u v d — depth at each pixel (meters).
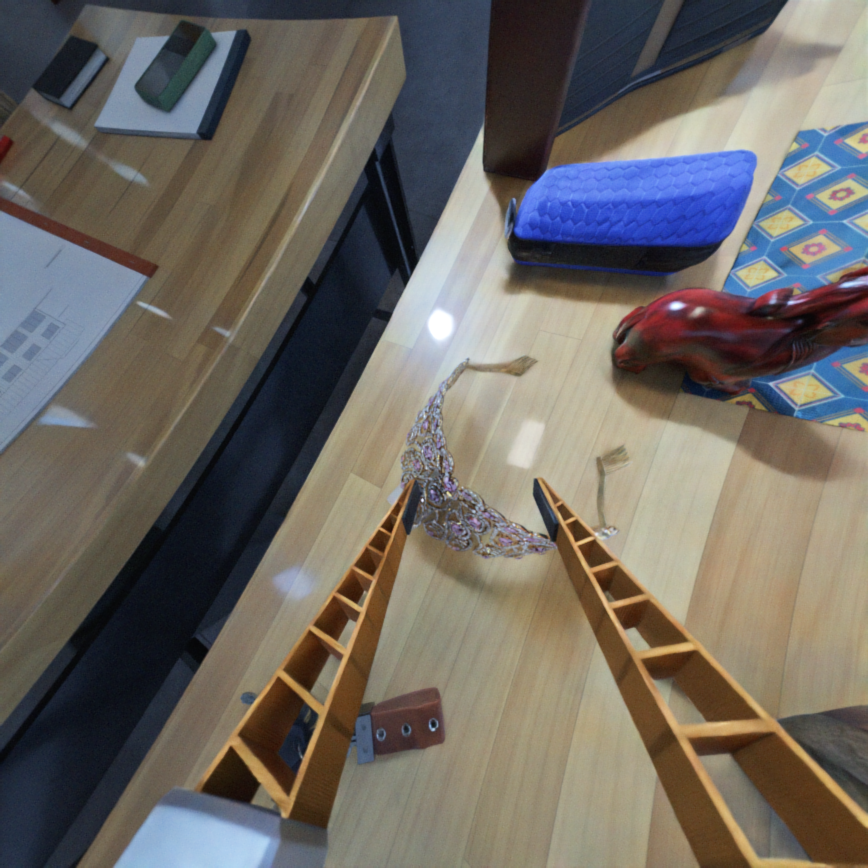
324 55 0.374
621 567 0.072
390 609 0.186
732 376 0.149
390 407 0.227
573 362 0.198
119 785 0.950
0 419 0.335
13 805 0.396
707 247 0.166
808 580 0.145
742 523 0.154
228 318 0.304
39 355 0.353
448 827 0.154
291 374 0.466
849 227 0.180
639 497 0.167
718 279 0.190
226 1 2.153
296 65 0.385
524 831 0.147
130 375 0.315
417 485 0.135
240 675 0.200
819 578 0.144
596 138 0.243
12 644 0.259
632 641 0.152
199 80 0.418
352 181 0.366
